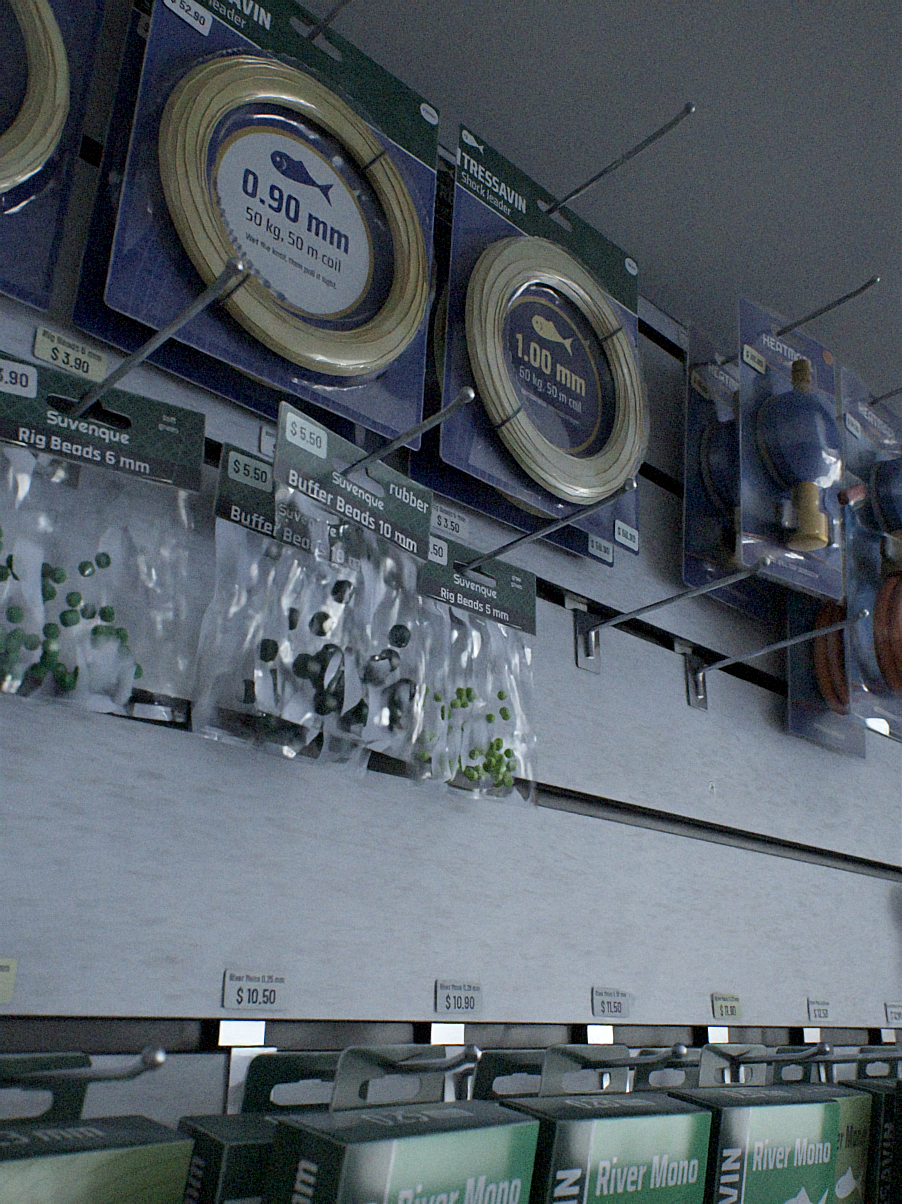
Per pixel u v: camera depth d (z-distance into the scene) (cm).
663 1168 39.7
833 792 75.8
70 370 40.7
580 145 61.5
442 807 48.7
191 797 39.8
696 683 66.3
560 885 53.0
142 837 38.1
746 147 61.5
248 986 39.4
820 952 69.0
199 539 43.0
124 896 37.0
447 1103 35.3
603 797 57.1
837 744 76.0
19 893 34.6
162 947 37.5
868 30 54.3
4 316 39.4
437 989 45.7
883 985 73.9
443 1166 31.5
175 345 43.5
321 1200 28.4
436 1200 31.2
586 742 57.4
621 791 58.5
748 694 70.8
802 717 73.0
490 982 48.1
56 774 36.4
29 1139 28.1
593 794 56.7
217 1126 32.5
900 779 84.3
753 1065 49.0
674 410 73.5
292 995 40.7
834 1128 48.4
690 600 68.6
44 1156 27.4
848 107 58.8
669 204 65.9
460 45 55.3
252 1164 31.8
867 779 80.1
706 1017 58.7
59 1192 27.6
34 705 36.5
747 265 71.0
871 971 73.2
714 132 60.5
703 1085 46.4
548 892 52.3
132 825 37.9
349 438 49.3
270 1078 35.3
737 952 62.4
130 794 38.1
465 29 54.4
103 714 38.2
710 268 71.4
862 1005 71.1
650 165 62.9
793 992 65.6
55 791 36.3
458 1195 32.0
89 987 35.4
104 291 41.6
